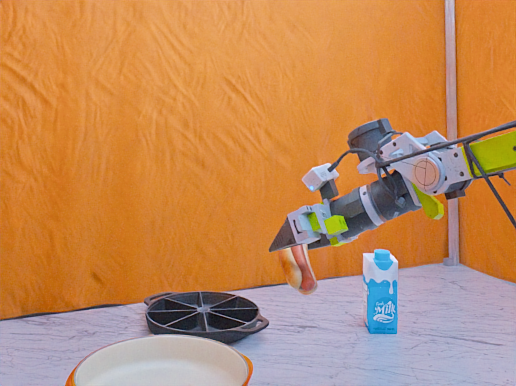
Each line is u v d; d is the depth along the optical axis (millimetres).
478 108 1690
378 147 886
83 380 940
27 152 1292
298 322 1258
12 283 1253
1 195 1258
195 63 1470
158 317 1214
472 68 1720
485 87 1675
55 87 1334
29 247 1279
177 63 1451
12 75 1291
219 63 1493
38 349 1104
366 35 1678
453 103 1750
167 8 1455
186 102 1452
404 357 1107
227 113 1488
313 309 1333
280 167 1536
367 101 1656
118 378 991
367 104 1655
